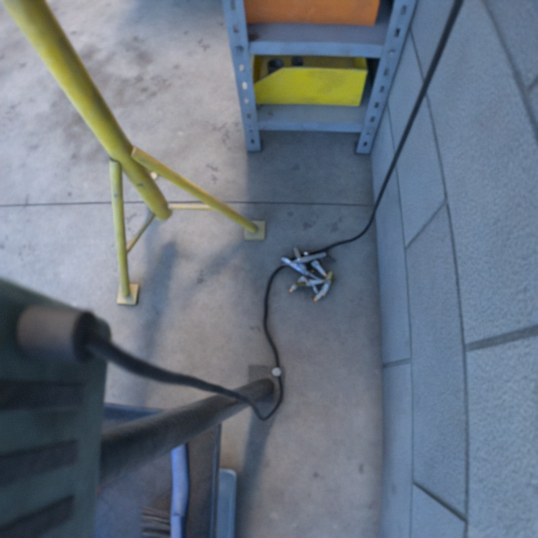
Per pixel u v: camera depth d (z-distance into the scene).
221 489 0.720
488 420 0.336
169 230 0.917
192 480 0.537
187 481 0.517
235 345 0.820
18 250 0.919
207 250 0.895
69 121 1.056
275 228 0.907
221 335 0.828
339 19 0.639
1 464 0.108
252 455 0.743
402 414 0.623
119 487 0.534
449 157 0.456
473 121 0.383
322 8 0.618
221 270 0.878
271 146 0.985
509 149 0.313
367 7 0.607
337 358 0.802
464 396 0.395
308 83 0.812
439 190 0.494
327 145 0.980
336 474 0.723
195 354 0.817
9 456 0.112
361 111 0.869
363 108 0.872
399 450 0.619
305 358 0.805
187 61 1.111
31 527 0.118
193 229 0.915
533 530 0.236
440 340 0.479
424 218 0.556
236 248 0.894
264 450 0.746
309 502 0.707
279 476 0.727
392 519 0.608
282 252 0.886
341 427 0.755
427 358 0.523
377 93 0.749
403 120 0.658
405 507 0.548
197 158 0.983
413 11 0.556
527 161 0.285
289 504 0.707
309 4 0.611
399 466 0.608
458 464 0.386
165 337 0.831
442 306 0.479
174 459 0.523
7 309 0.118
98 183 0.973
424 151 0.551
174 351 0.820
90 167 0.992
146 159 0.608
